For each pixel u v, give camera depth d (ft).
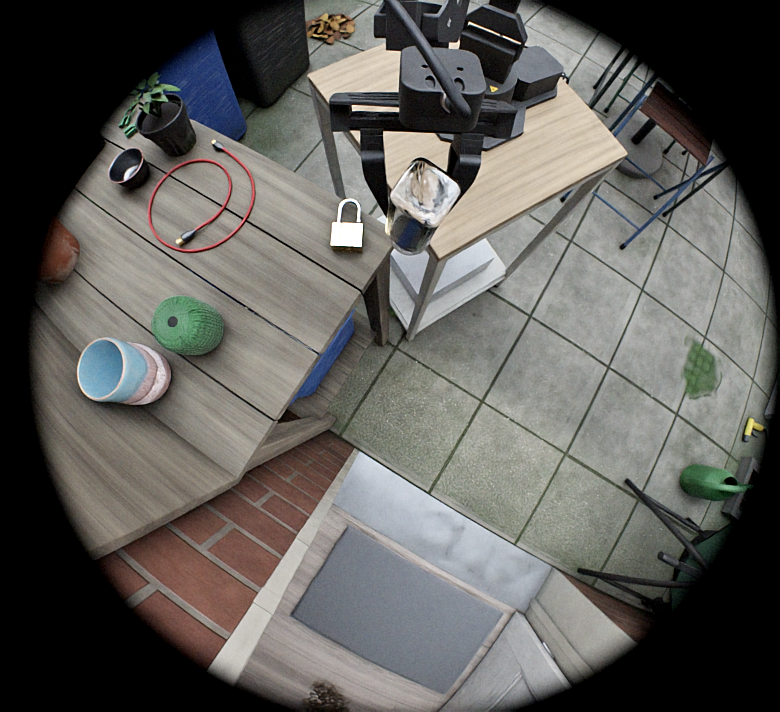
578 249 4.668
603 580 3.677
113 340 1.135
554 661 2.960
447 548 3.981
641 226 4.362
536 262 4.603
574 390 4.358
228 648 0.682
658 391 4.418
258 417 1.440
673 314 4.608
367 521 3.987
